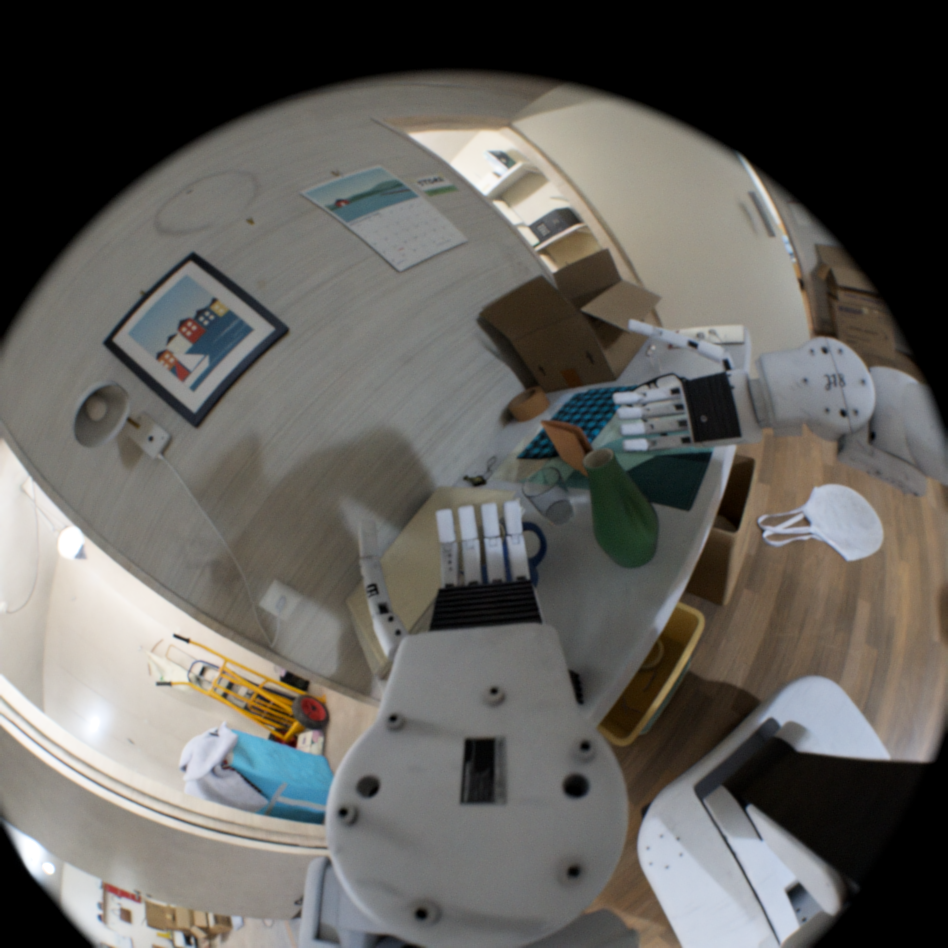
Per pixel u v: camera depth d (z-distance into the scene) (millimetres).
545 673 90
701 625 506
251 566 589
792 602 539
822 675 373
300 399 521
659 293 838
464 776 65
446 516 250
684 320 880
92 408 179
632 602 282
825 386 66
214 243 218
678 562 265
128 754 1379
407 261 469
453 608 201
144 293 185
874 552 291
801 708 248
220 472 487
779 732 231
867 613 286
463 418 725
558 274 577
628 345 525
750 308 515
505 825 52
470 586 223
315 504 623
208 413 425
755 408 149
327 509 641
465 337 637
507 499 481
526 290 425
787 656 493
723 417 188
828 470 503
